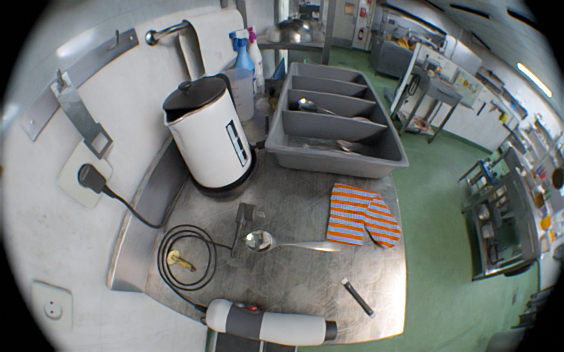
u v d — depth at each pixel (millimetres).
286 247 301
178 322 322
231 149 295
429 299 756
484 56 1877
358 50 4523
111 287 132
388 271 261
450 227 1108
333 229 316
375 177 379
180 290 232
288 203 356
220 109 236
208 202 351
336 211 340
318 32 954
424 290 817
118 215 202
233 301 235
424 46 1099
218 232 313
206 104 213
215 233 311
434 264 932
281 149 318
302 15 2660
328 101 486
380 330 188
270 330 171
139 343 137
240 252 292
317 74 637
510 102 1385
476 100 1251
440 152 1726
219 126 249
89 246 121
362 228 317
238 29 413
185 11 242
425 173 1506
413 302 779
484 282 623
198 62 343
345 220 328
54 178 67
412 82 1399
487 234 736
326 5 3415
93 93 118
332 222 322
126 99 194
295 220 334
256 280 262
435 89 1182
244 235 312
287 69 2464
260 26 805
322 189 376
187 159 275
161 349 194
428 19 2181
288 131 460
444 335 477
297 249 299
